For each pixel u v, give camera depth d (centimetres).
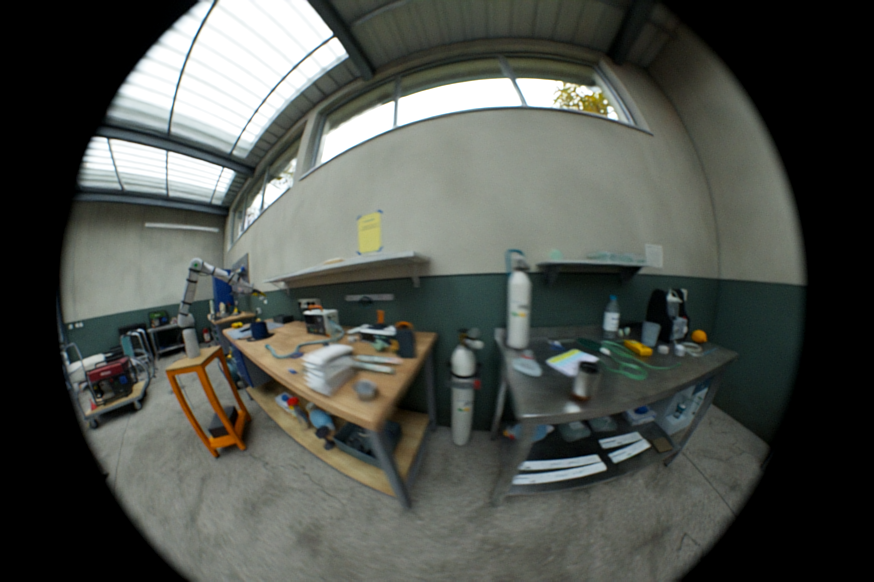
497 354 89.2
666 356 27.6
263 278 158.0
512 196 75.3
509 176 73.6
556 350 60.9
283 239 133.6
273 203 137.5
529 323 82.1
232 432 44.8
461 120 73.7
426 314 97.9
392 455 40.3
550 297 77.1
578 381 30.7
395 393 42.2
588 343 59.2
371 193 97.7
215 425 39.4
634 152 40.7
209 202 159.6
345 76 78.8
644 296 56.5
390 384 46.2
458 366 79.8
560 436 62.6
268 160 147.8
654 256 50.2
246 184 174.6
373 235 100.9
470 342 71.8
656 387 19.7
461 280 89.7
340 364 44.9
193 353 40.6
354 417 32.1
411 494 53.5
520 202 74.6
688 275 37.8
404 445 76.1
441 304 94.6
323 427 70.7
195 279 43.5
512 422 84.3
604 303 67.2
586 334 70.3
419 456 69.6
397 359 59.0
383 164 92.5
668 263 45.9
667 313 35.6
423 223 91.1
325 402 35.1
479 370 84.7
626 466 25.5
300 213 121.3
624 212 54.8
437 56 64.0
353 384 45.0
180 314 34.6
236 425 55.0
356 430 84.2
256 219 156.8
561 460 47.3
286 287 139.2
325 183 108.7
